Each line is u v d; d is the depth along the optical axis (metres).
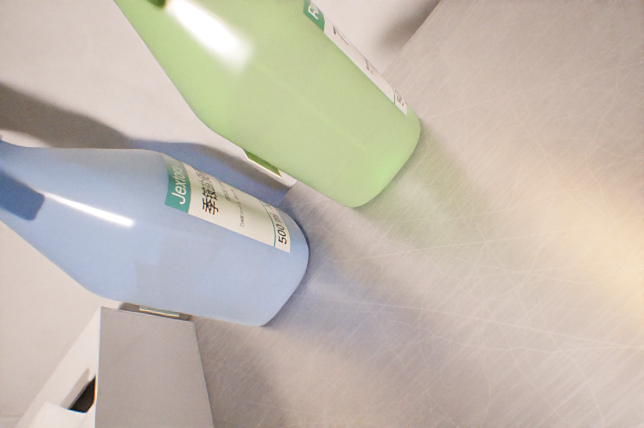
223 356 0.261
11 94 0.198
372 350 0.185
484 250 0.166
